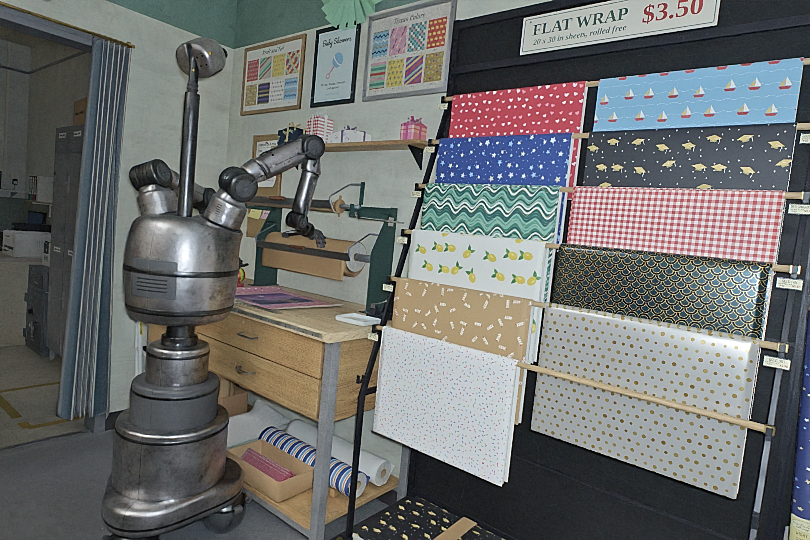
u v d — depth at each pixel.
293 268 2.479
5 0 2.277
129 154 2.760
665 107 1.469
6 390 3.272
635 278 1.355
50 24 2.407
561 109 1.663
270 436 2.379
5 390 3.271
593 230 1.479
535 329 1.561
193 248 1.717
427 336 1.715
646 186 1.449
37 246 4.315
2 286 4.141
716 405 1.190
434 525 1.885
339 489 2.068
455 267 1.710
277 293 2.531
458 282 1.702
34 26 2.360
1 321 4.163
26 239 4.250
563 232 1.756
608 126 1.569
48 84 5.293
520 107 1.755
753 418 1.414
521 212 1.623
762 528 1.401
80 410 2.701
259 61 2.979
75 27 2.452
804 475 1.125
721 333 1.194
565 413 1.416
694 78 1.423
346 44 2.527
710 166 1.350
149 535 1.704
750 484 1.418
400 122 2.318
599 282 1.414
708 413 1.161
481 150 1.786
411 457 2.155
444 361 1.605
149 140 2.833
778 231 1.207
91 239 2.608
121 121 2.626
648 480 1.583
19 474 2.311
